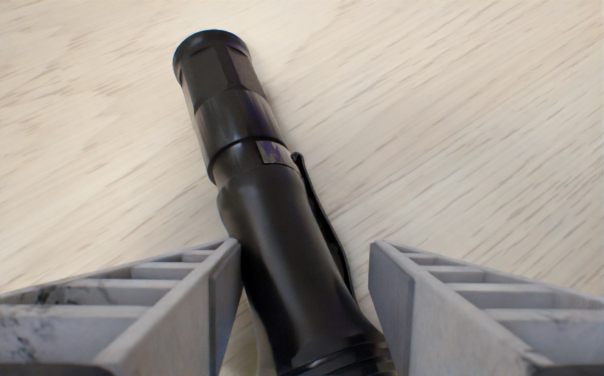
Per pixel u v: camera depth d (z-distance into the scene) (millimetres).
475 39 164
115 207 127
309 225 97
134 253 118
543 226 117
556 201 122
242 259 94
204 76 122
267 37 171
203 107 117
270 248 90
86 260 117
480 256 113
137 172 134
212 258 74
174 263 70
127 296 56
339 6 181
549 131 137
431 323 57
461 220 120
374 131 140
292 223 94
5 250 120
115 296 56
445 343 52
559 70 153
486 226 118
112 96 155
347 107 147
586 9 172
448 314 51
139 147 140
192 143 140
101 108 152
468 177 128
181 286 55
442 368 53
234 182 101
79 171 136
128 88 157
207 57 126
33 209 128
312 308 82
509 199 123
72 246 120
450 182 127
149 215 125
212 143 110
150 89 156
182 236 120
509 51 160
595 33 163
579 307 55
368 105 147
